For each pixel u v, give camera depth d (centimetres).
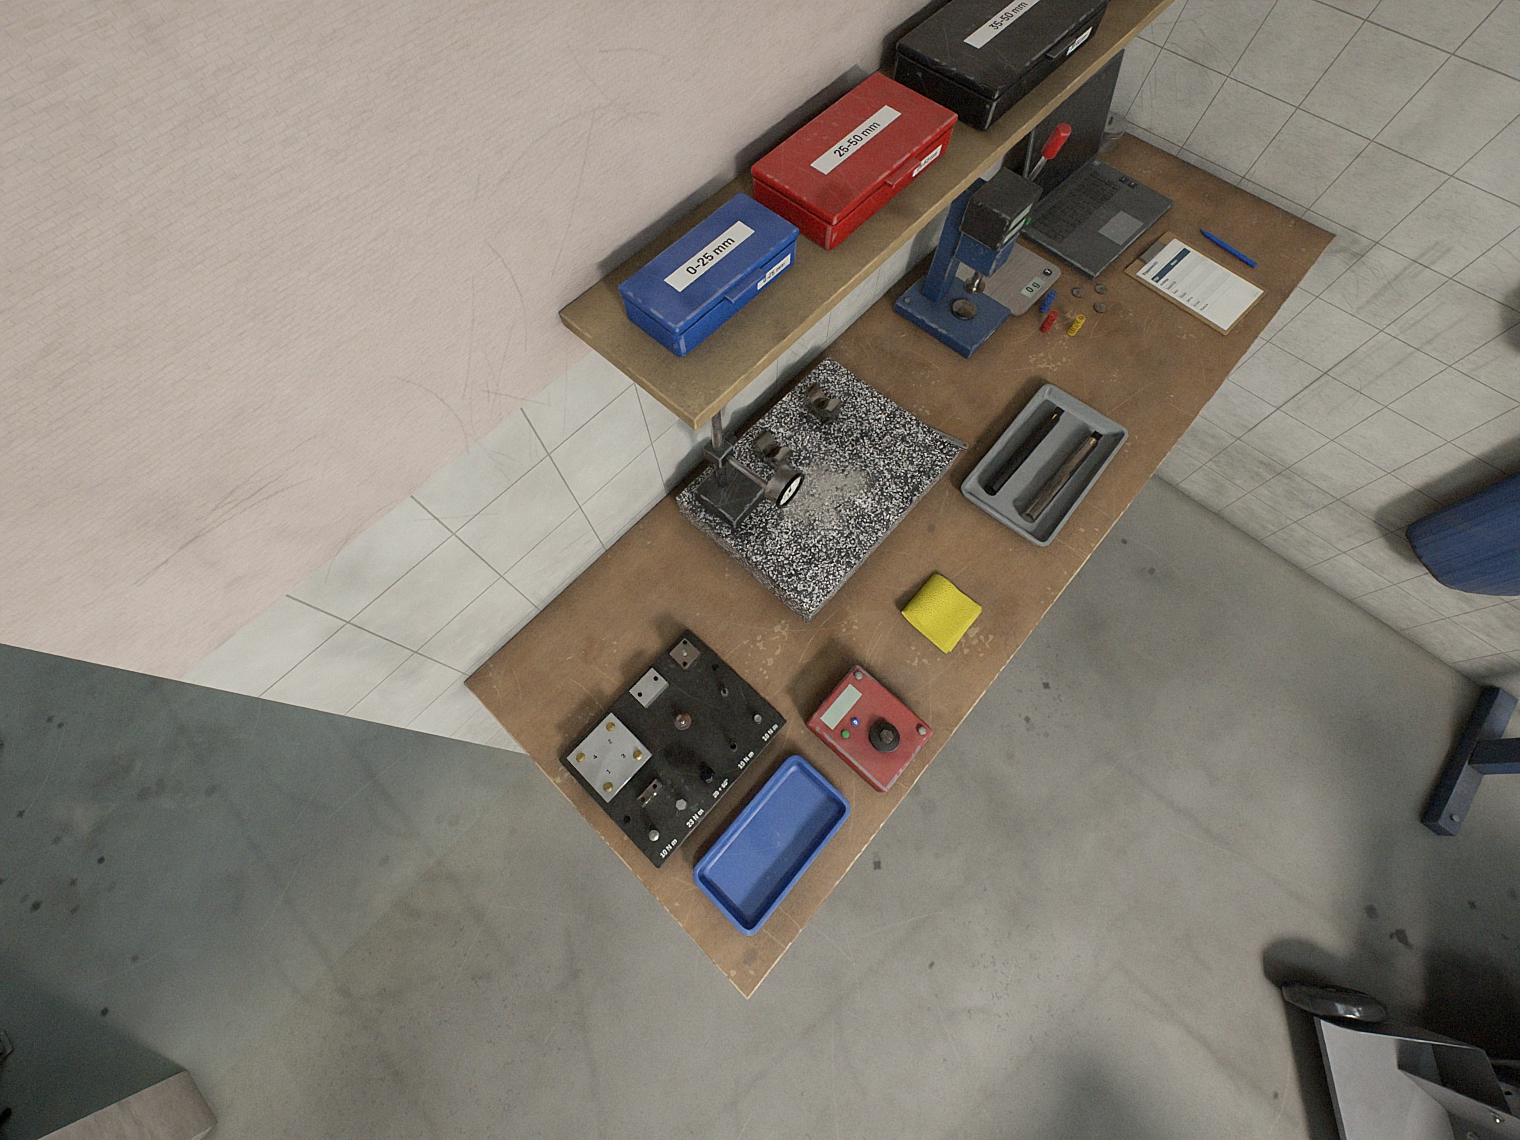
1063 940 159.8
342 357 49.7
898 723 91.2
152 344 39.6
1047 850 167.8
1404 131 116.3
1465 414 140.0
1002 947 159.4
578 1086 149.6
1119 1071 149.4
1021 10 74.5
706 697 96.7
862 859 167.6
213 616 56.1
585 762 90.5
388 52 39.1
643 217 64.5
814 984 156.9
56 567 43.7
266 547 55.7
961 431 116.1
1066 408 117.2
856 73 75.7
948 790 173.9
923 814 171.7
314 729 182.6
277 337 45.0
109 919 164.5
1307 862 165.9
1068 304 127.4
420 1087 150.0
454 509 71.4
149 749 181.0
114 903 165.9
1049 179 132.0
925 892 164.4
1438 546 153.3
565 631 102.3
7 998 158.0
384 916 163.9
